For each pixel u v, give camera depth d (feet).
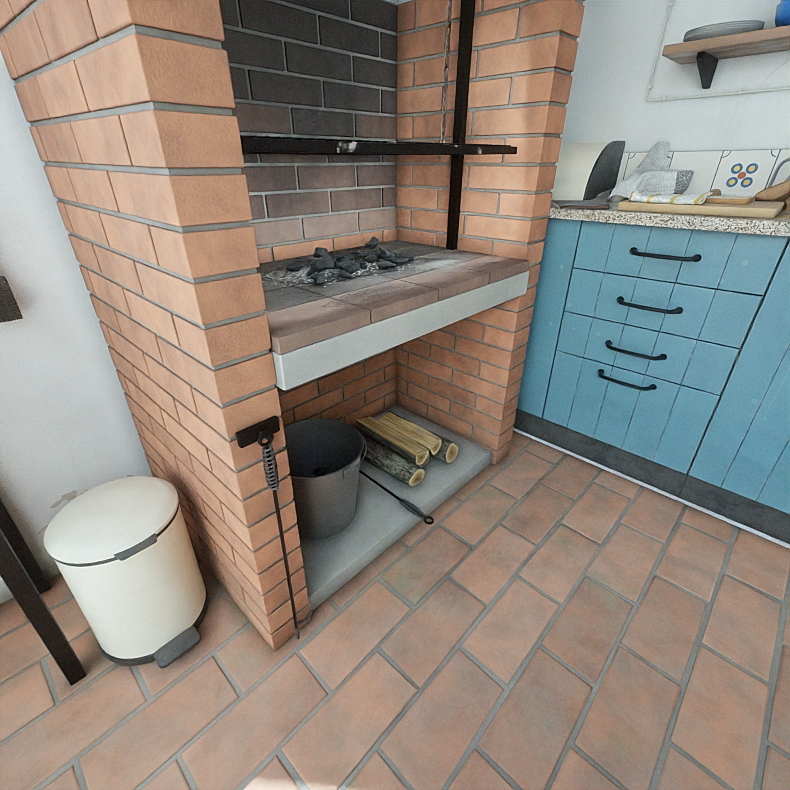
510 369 4.859
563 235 4.559
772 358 3.735
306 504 3.857
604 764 2.799
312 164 4.144
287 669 3.296
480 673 3.274
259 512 2.777
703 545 4.362
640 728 2.974
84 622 3.638
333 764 2.789
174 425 3.097
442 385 5.606
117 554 2.801
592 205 4.226
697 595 3.875
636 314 4.340
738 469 4.208
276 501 2.711
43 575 3.835
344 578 3.898
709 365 4.066
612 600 3.814
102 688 3.194
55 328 3.405
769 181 4.720
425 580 3.981
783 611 3.755
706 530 4.542
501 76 3.818
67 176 2.730
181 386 2.658
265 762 2.810
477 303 3.732
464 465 5.151
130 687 3.199
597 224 4.299
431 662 3.341
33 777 2.757
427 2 4.029
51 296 3.322
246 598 3.422
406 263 4.069
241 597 3.530
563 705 3.088
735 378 3.964
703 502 4.741
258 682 3.227
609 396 4.823
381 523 4.331
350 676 3.261
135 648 3.242
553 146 3.897
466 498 4.953
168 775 2.750
